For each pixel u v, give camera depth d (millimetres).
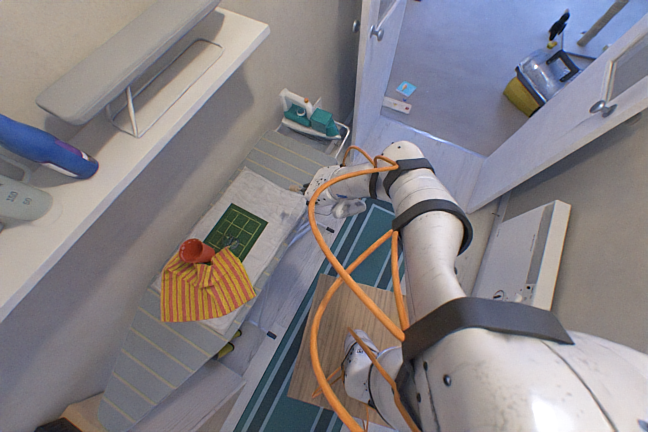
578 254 956
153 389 665
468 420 86
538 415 75
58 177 424
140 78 507
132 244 680
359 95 1271
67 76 381
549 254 1001
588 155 1164
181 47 540
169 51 536
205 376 1204
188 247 738
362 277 1608
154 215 703
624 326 697
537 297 942
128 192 602
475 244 1685
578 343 101
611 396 79
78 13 392
